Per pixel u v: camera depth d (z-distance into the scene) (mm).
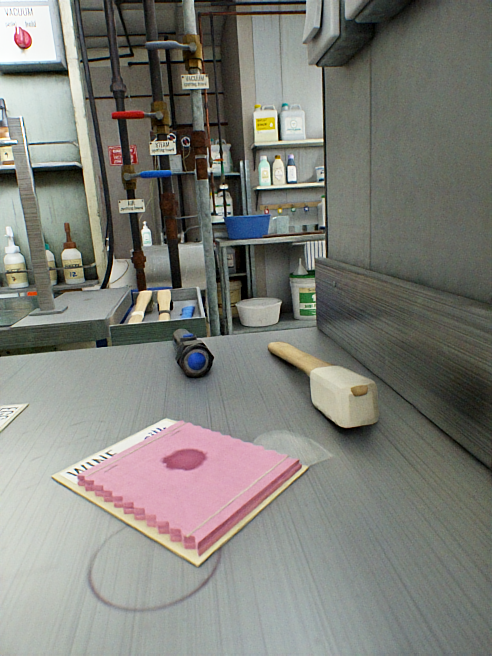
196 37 1047
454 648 172
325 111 587
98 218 1072
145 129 4874
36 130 1028
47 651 182
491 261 292
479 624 181
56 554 236
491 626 180
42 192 1059
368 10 365
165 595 206
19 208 1061
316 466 300
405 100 382
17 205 1059
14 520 266
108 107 4780
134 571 221
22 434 376
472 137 299
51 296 790
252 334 638
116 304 847
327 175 603
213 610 196
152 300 998
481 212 298
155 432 359
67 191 1065
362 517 248
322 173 3691
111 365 542
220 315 4249
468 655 169
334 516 251
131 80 4748
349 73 496
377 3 353
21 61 944
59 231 1083
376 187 455
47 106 1019
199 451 313
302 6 3554
